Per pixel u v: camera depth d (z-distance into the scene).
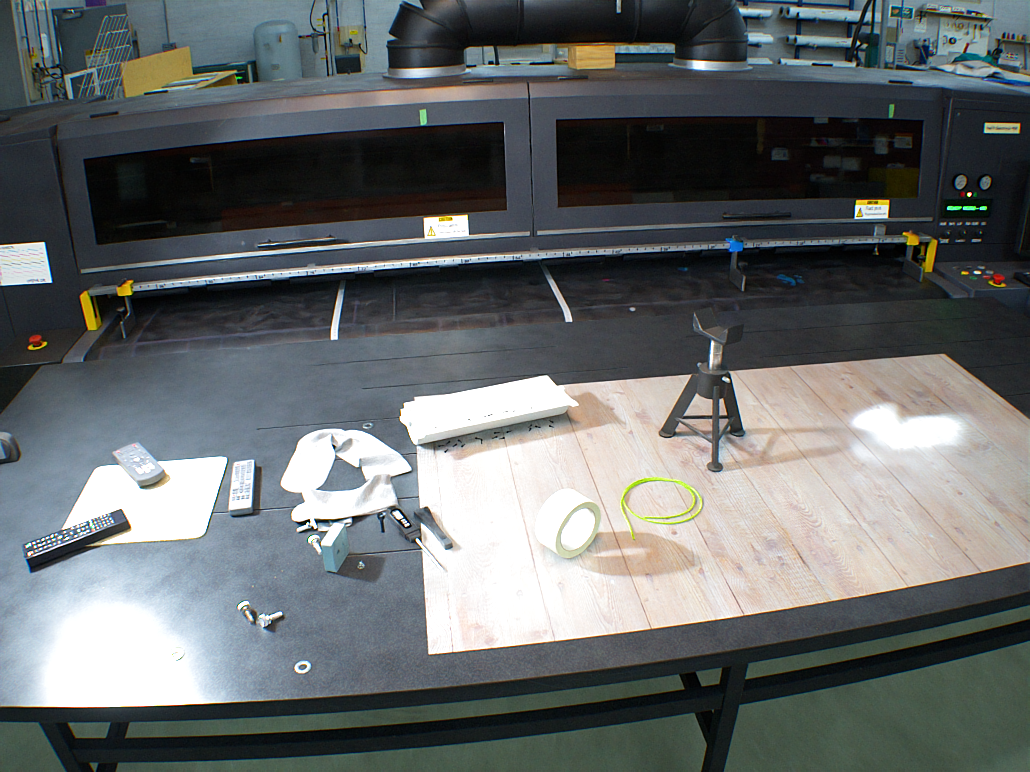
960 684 2.102
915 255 3.313
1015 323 2.162
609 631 1.161
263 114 2.175
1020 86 2.673
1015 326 2.142
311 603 1.232
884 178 2.998
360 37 10.649
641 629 1.162
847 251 2.766
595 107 2.281
